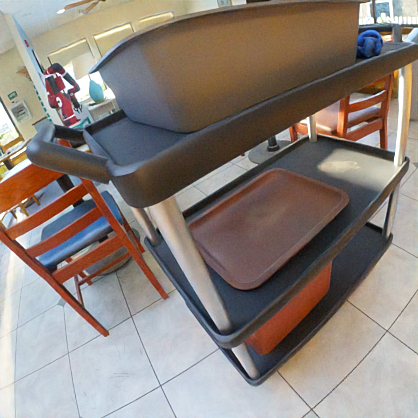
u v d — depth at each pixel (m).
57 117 3.576
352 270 0.825
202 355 0.886
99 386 0.850
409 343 0.659
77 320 1.176
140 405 0.761
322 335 0.812
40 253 0.768
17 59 4.152
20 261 1.834
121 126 0.486
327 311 0.738
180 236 0.276
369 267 0.785
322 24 0.308
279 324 0.624
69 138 0.444
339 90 0.314
